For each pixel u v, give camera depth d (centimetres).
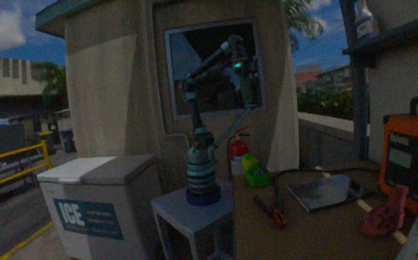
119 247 115.4
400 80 46.6
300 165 175.7
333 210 41.9
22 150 274.0
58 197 115.6
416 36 32.3
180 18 144.7
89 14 151.8
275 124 150.6
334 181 55.3
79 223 116.5
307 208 44.6
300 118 165.4
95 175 108.8
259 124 152.1
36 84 1269.1
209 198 83.2
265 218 45.0
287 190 57.9
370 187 47.5
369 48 50.6
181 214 77.9
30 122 1211.6
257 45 143.4
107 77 159.9
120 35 152.3
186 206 84.6
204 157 85.2
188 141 158.7
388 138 38.4
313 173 67.1
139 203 117.9
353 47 54.6
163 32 148.3
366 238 29.1
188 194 87.3
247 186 65.6
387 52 50.1
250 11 137.7
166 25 146.9
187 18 144.2
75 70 162.6
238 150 140.1
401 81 46.2
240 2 137.2
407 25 29.1
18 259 112.4
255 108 152.0
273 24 137.5
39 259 119.7
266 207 47.0
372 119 65.5
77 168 128.1
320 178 59.7
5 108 973.3
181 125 159.4
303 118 161.4
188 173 86.2
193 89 85.1
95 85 162.5
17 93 1020.9
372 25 47.0
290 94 145.4
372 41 44.0
